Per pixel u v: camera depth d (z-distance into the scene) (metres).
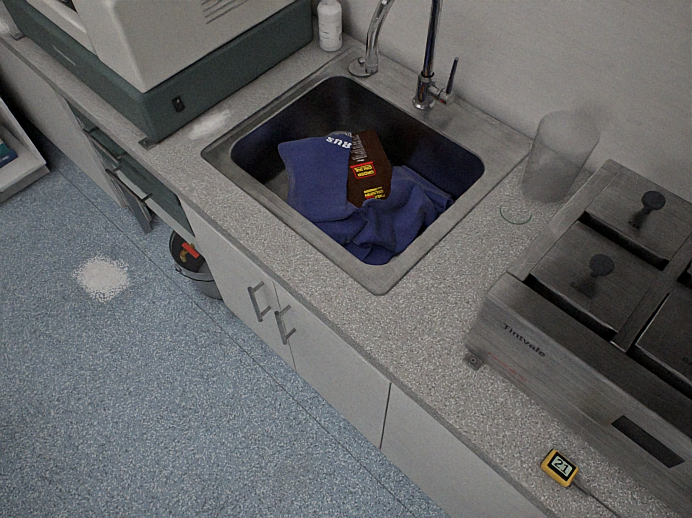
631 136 1.034
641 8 0.877
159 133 1.195
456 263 1.031
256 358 1.902
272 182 1.369
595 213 0.824
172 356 1.912
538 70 1.086
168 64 1.106
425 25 1.219
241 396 1.830
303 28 1.340
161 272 2.100
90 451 1.742
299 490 1.667
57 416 1.804
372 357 0.937
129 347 1.933
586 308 0.738
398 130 1.311
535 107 1.149
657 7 0.859
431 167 1.307
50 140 2.277
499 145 1.190
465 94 1.267
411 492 1.659
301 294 1.001
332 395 1.556
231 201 1.122
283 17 1.268
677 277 0.790
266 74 1.334
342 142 1.270
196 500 1.657
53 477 1.701
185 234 1.719
